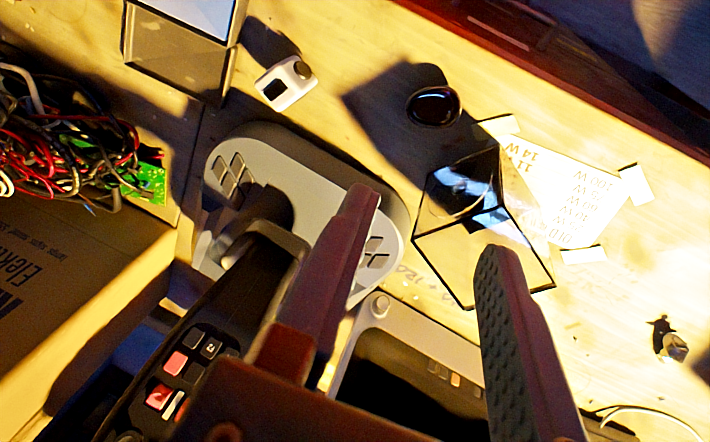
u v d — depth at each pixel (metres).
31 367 0.256
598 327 0.332
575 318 0.333
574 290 0.322
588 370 0.354
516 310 0.089
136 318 0.385
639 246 0.294
